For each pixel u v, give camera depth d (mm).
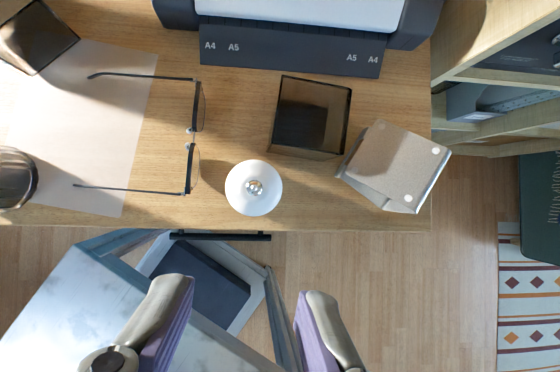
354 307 1233
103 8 354
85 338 405
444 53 409
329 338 75
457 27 384
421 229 382
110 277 414
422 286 1272
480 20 344
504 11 310
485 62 452
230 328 1026
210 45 351
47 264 1108
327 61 369
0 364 390
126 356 59
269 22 348
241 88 367
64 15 348
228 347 433
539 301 1327
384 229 377
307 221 366
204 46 351
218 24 342
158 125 353
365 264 1250
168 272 919
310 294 95
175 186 351
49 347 399
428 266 1281
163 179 349
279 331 647
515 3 297
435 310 1272
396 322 1249
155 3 308
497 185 1344
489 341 1292
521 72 483
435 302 1275
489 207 1333
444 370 1260
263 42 354
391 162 310
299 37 354
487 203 1333
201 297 925
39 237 1111
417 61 397
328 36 355
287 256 1214
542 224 1159
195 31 365
